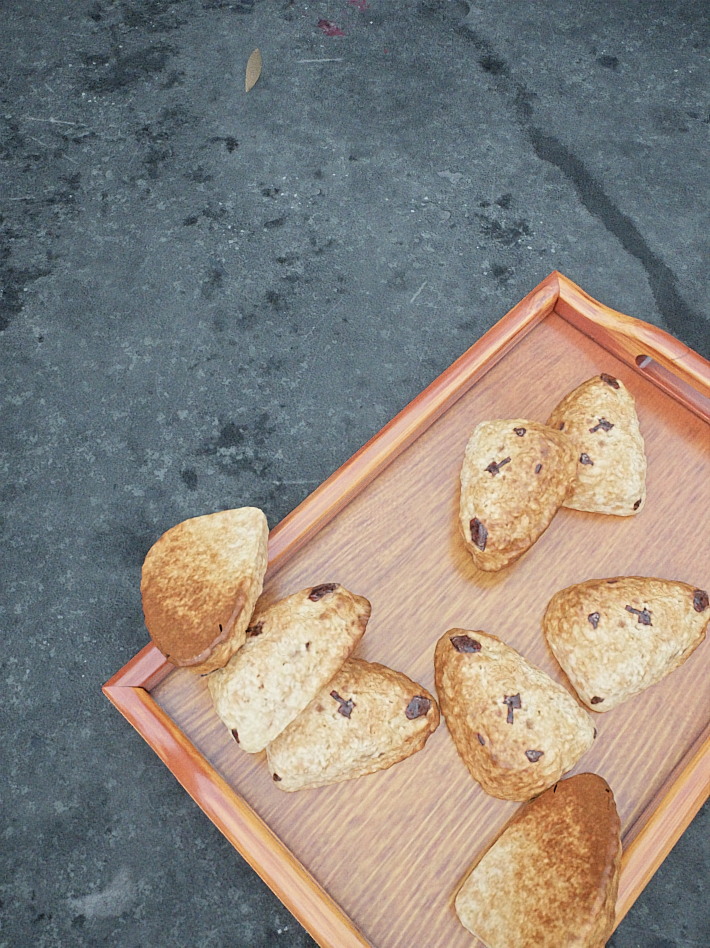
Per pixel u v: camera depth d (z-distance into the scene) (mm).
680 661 496
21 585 530
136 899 452
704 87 745
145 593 456
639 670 468
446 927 438
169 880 457
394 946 433
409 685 469
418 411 549
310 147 705
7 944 442
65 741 488
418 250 657
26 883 455
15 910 449
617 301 638
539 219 674
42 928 446
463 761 474
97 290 634
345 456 575
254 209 673
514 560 500
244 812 427
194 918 449
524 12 787
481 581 522
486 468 505
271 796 464
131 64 746
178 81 738
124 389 596
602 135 717
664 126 723
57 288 634
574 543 535
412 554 530
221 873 459
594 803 428
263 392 597
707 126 723
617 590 485
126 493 559
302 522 513
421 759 474
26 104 721
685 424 576
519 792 452
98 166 691
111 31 765
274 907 452
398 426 544
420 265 651
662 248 662
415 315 629
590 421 533
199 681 492
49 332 616
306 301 633
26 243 653
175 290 636
